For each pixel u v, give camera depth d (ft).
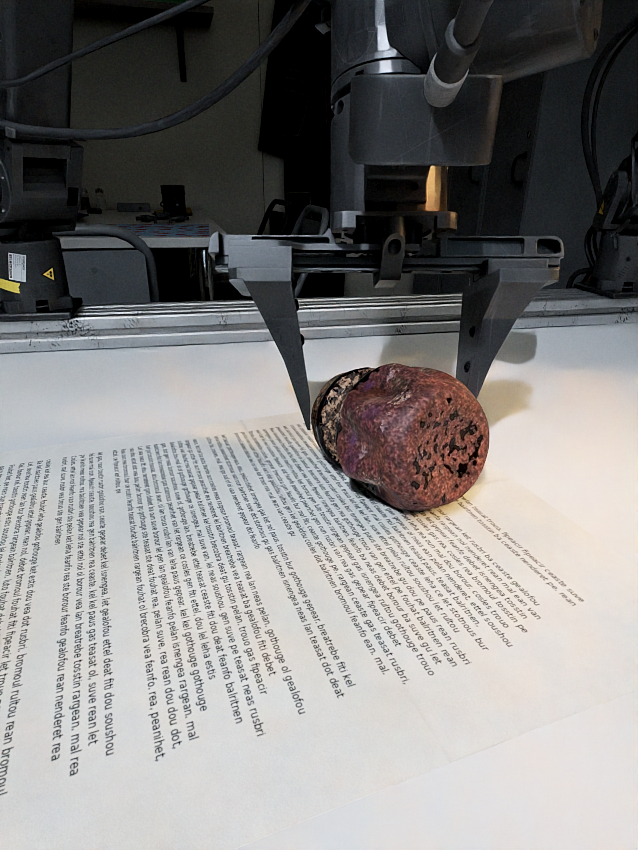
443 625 0.659
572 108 5.954
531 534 0.830
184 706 0.554
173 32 7.268
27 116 1.339
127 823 0.456
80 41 7.071
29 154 1.376
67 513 0.865
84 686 0.575
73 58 1.231
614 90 5.991
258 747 0.516
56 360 1.572
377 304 1.875
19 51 1.252
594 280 2.137
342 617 0.668
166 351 1.668
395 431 0.757
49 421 1.186
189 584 0.718
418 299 1.946
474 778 0.494
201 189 8.088
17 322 1.588
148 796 0.475
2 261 1.522
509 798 0.479
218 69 7.552
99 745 0.516
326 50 7.495
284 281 0.807
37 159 1.438
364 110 0.576
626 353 1.711
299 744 0.519
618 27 5.740
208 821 0.458
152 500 0.902
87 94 7.305
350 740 0.523
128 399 1.308
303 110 7.629
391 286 0.934
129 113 7.501
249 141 7.994
